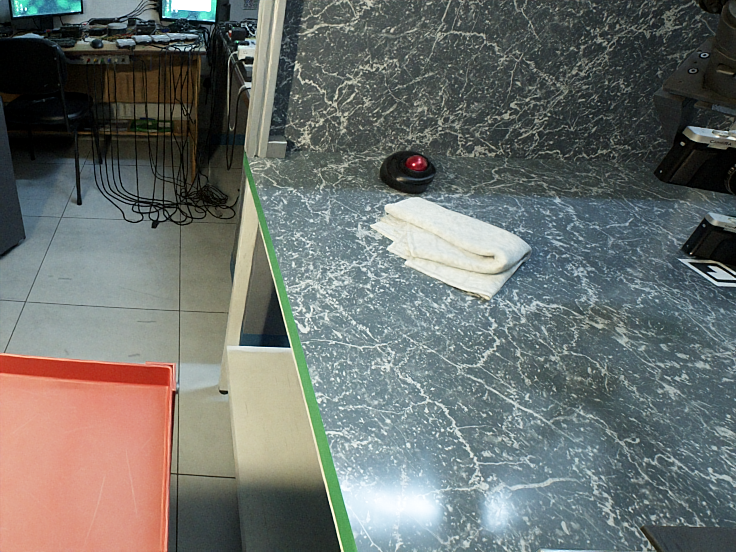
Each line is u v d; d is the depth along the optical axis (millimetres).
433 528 316
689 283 539
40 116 2172
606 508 319
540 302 520
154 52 2074
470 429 384
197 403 1278
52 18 2533
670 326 477
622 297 522
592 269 571
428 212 649
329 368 451
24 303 1658
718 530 280
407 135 885
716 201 718
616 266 574
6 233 1840
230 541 959
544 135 854
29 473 348
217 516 1006
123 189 2417
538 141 862
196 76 2149
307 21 795
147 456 360
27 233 2065
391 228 664
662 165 468
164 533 285
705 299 512
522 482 340
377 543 310
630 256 592
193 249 1937
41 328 1548
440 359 454
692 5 706
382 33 791
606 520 312
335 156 903
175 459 1132
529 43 770
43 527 313
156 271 1813
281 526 794
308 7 782
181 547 951
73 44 2157
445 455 364
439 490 340
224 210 2212
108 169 2632
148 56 2203
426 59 805
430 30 779
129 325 1556
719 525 302
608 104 809
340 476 354
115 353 1448
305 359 462
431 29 778
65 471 350
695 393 400
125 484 340
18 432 380
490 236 585
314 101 870
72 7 2501
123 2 2571
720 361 431
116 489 337
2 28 2617
